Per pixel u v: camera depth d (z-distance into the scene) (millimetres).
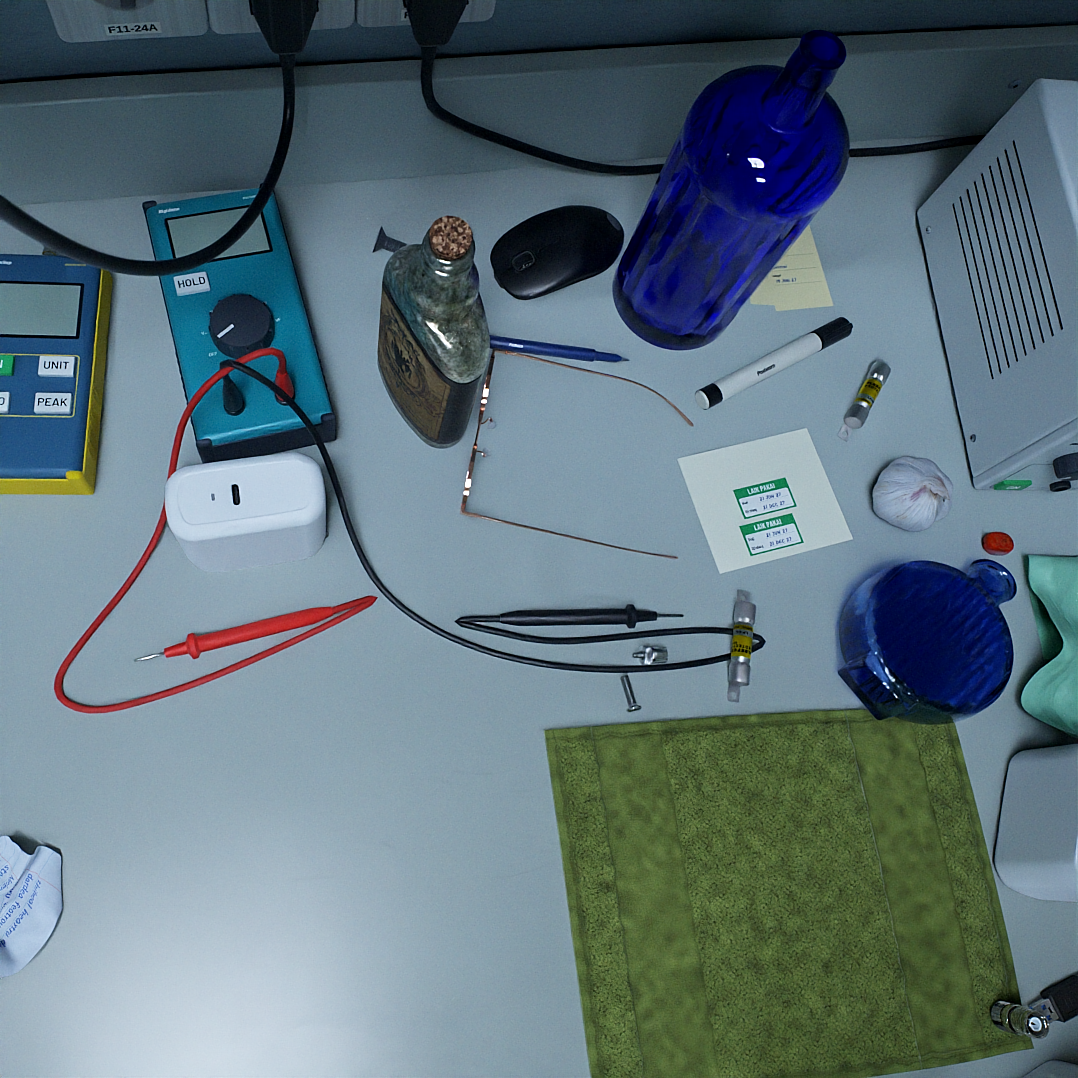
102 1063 535
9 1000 539
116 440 649
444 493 663
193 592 622
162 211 662
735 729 630
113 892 562
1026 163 649
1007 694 664
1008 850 611
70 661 597
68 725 588
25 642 601
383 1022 557
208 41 622
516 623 632
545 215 718
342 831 587
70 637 605
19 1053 531
